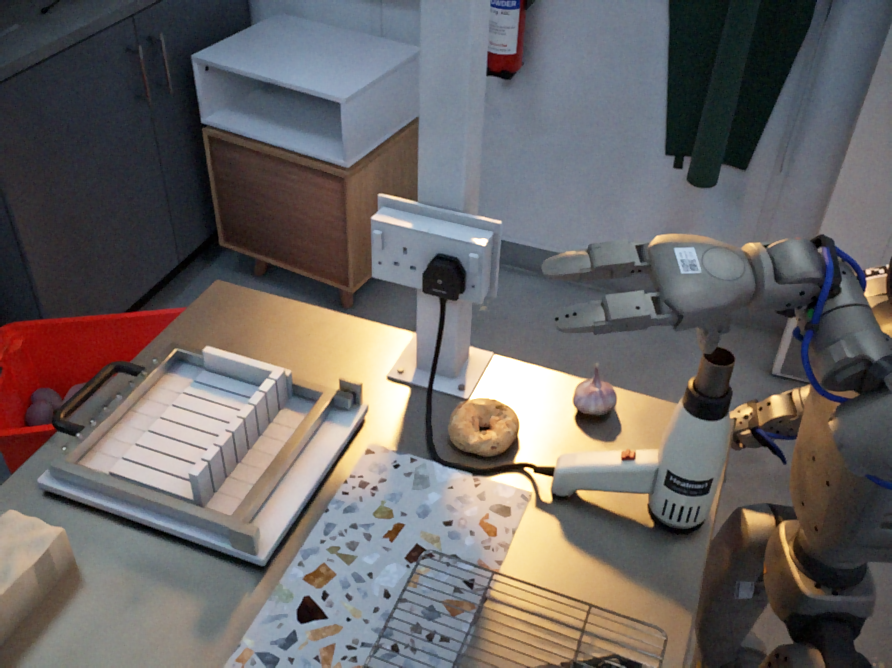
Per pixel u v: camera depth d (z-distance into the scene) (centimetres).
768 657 122.4
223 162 271.5
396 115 261.7
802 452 114.1
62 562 99.5
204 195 289.6
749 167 259.0
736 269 79.1
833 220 235.2
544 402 124.1
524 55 264.1
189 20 260.7
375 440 117.6
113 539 104.3
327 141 255.7
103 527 105.6
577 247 294.8
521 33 251.8
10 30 218.5
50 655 93.0
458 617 97.5
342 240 265.2
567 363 270.5
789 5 228.0
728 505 229.8
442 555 101.9
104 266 252.5
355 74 246.8
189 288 293.7
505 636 94.0
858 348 77.2
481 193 296.3
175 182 273.5
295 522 106.9
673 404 124.6
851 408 77.6
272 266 304.7
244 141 261.1
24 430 195.3
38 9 229.9
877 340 77.3
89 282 248.4
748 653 153.1
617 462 106.2
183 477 107.9
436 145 105.9
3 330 221.3
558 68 262.6
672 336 282.1
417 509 108.8
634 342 279.2
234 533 99.2
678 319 78.8
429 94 102.5
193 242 290.4
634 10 245.7
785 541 124.2
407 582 98.9
